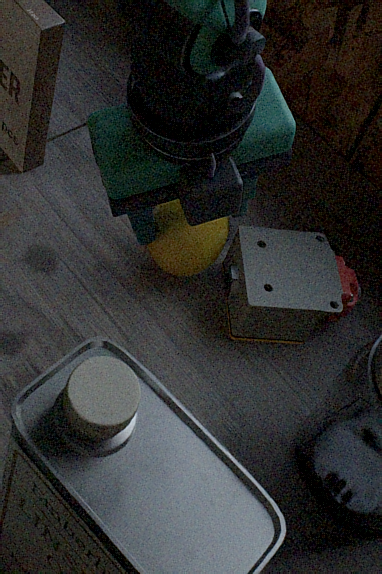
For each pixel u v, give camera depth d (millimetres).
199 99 390
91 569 339
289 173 700
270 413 539
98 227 613
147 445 339
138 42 404
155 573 305
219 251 567
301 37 720
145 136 427
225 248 626
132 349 549
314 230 658
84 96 707
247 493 334
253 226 647
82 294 570
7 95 605
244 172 481
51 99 592
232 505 329
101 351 364
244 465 510
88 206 625
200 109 395
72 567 355
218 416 529
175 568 308
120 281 584
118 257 598
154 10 355
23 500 362
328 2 683
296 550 482
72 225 609
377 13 649
